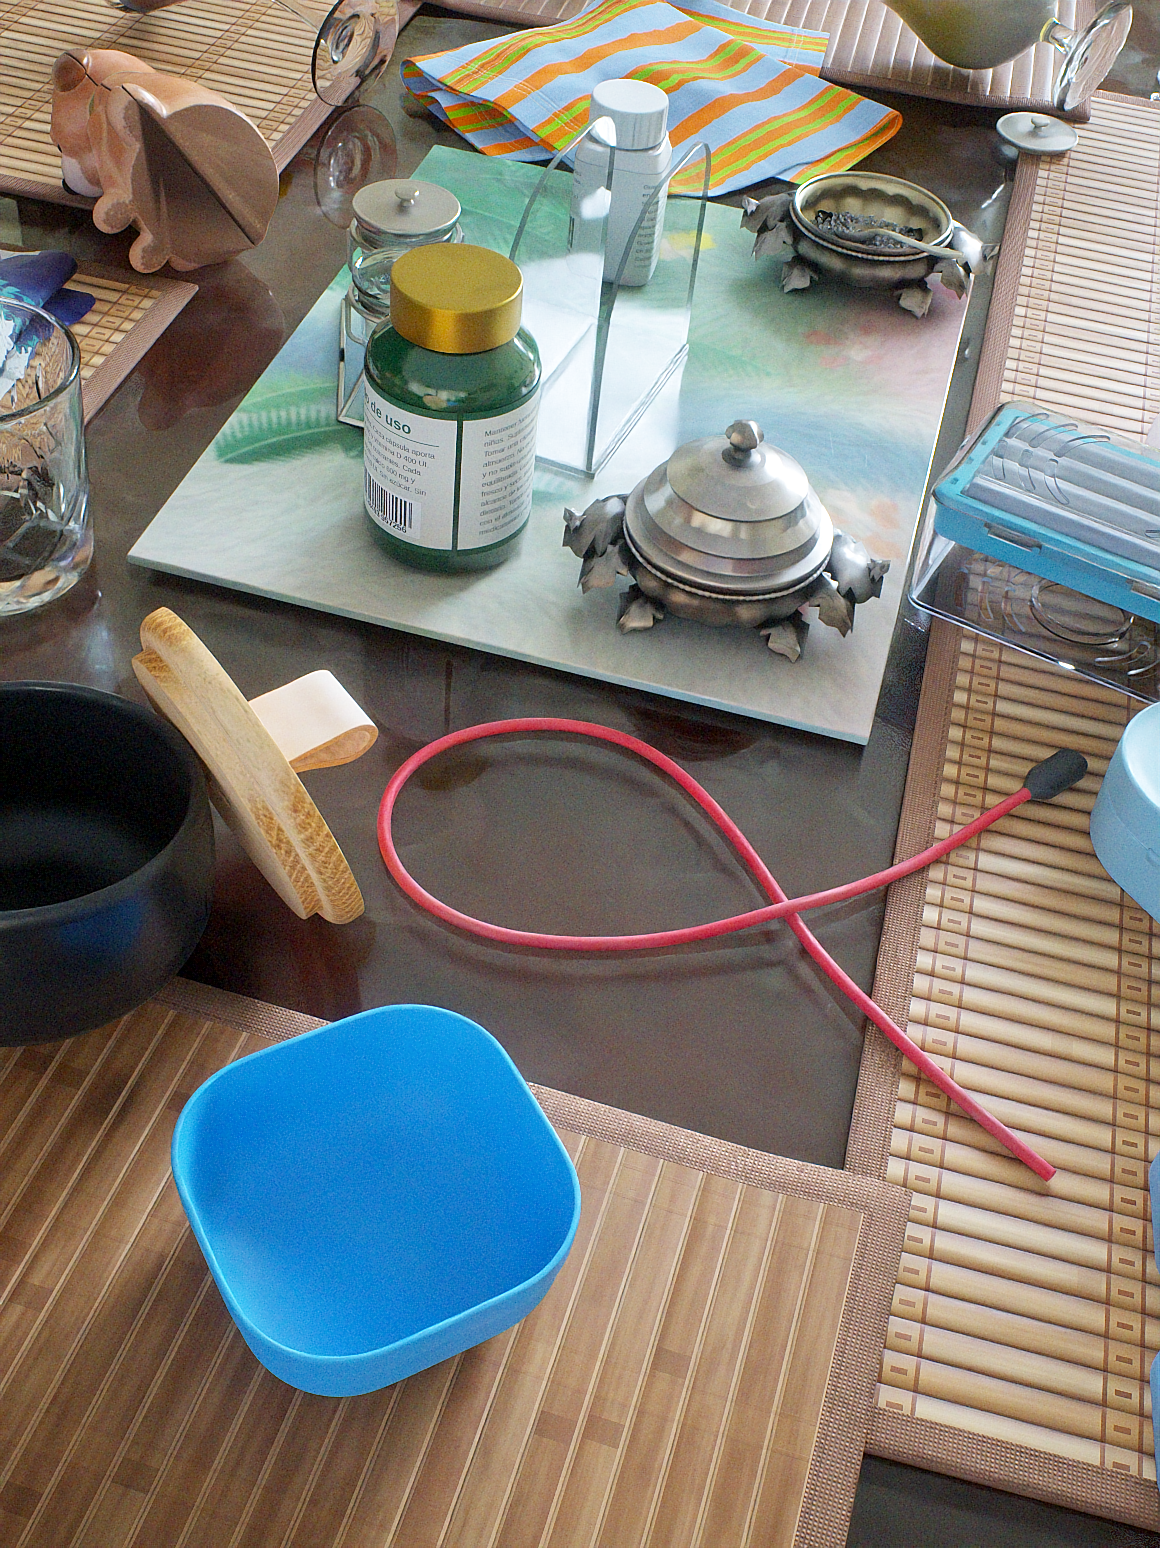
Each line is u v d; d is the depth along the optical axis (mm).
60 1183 524
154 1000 573
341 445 786
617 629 715
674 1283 518
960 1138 563
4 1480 462
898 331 894
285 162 972
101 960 511
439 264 671
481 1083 529
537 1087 562
